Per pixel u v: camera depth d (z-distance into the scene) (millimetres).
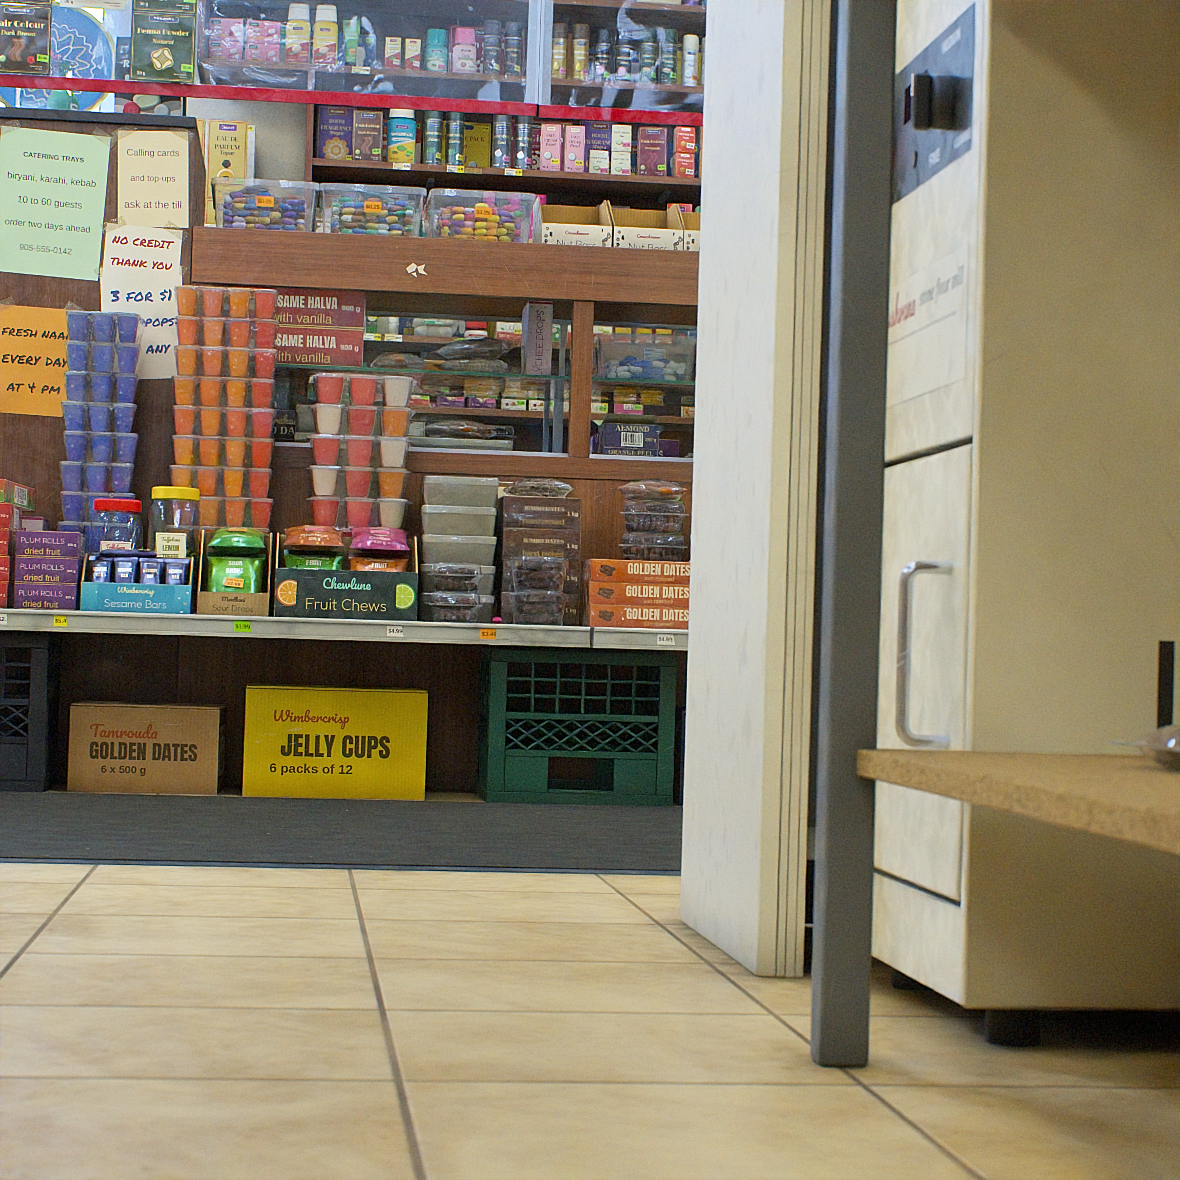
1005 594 1793
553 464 4702
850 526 1704
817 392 2169
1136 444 1807
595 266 4716
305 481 4648
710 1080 1629
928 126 1892
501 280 4694
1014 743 1791
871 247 1709
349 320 4728
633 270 4725
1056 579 1797
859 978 1698
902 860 1961
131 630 4214
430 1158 1357
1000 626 1792
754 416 2248
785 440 2165
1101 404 1804
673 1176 1330
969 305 1825
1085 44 1808
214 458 4485
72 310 4603
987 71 1802
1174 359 1811
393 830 3605
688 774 2553
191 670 4616
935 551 1891
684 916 2549
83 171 4611
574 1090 1577
